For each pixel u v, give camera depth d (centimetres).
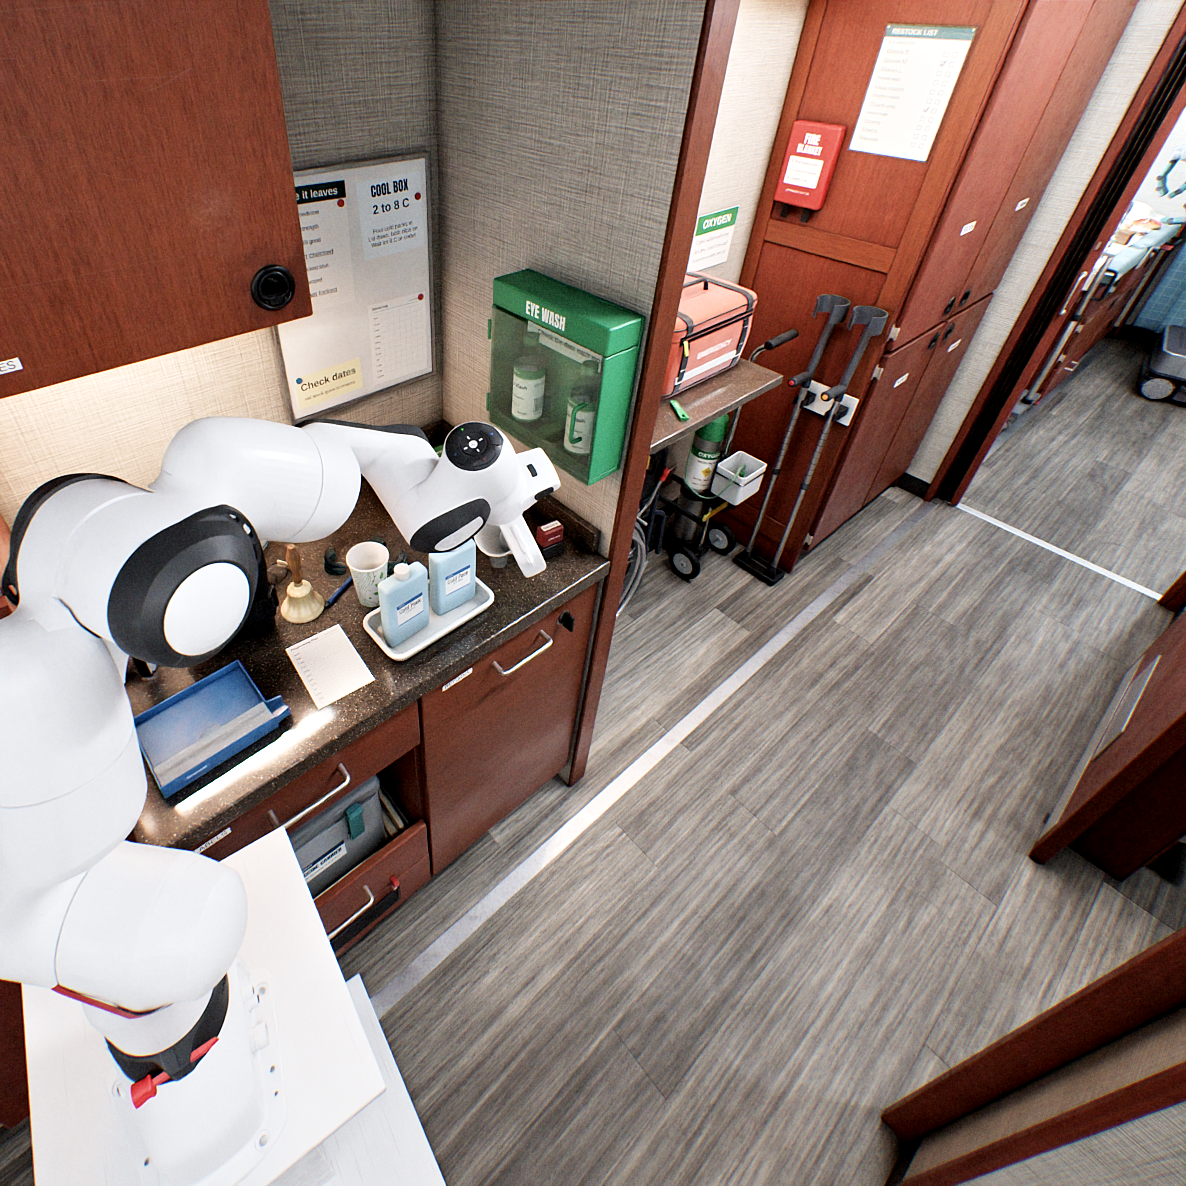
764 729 206.7
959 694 217.5
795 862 175.1
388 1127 132.8
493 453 77.1
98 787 47.8
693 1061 142.3
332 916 137.2
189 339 87.9
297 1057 75.2
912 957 157.9
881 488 284.1
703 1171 129.0
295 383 137.4
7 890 48.8
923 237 184.3
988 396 269.8
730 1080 139.8
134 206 76.6
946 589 255.9
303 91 112.7
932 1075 140.7
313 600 124.3
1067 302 236.6
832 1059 142.7
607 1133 133.2
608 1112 135.7
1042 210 233.5
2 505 113.5
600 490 132.2
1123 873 169.9
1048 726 208.2
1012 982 154.0
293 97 112.2
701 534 259.0
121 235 77.1
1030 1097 100.0
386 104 123.0
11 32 63.3
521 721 151.3
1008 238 227.5
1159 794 157.1
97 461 120.2
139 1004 53.2
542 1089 138.5
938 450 289.2
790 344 227.1
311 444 59.8
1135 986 84.8
